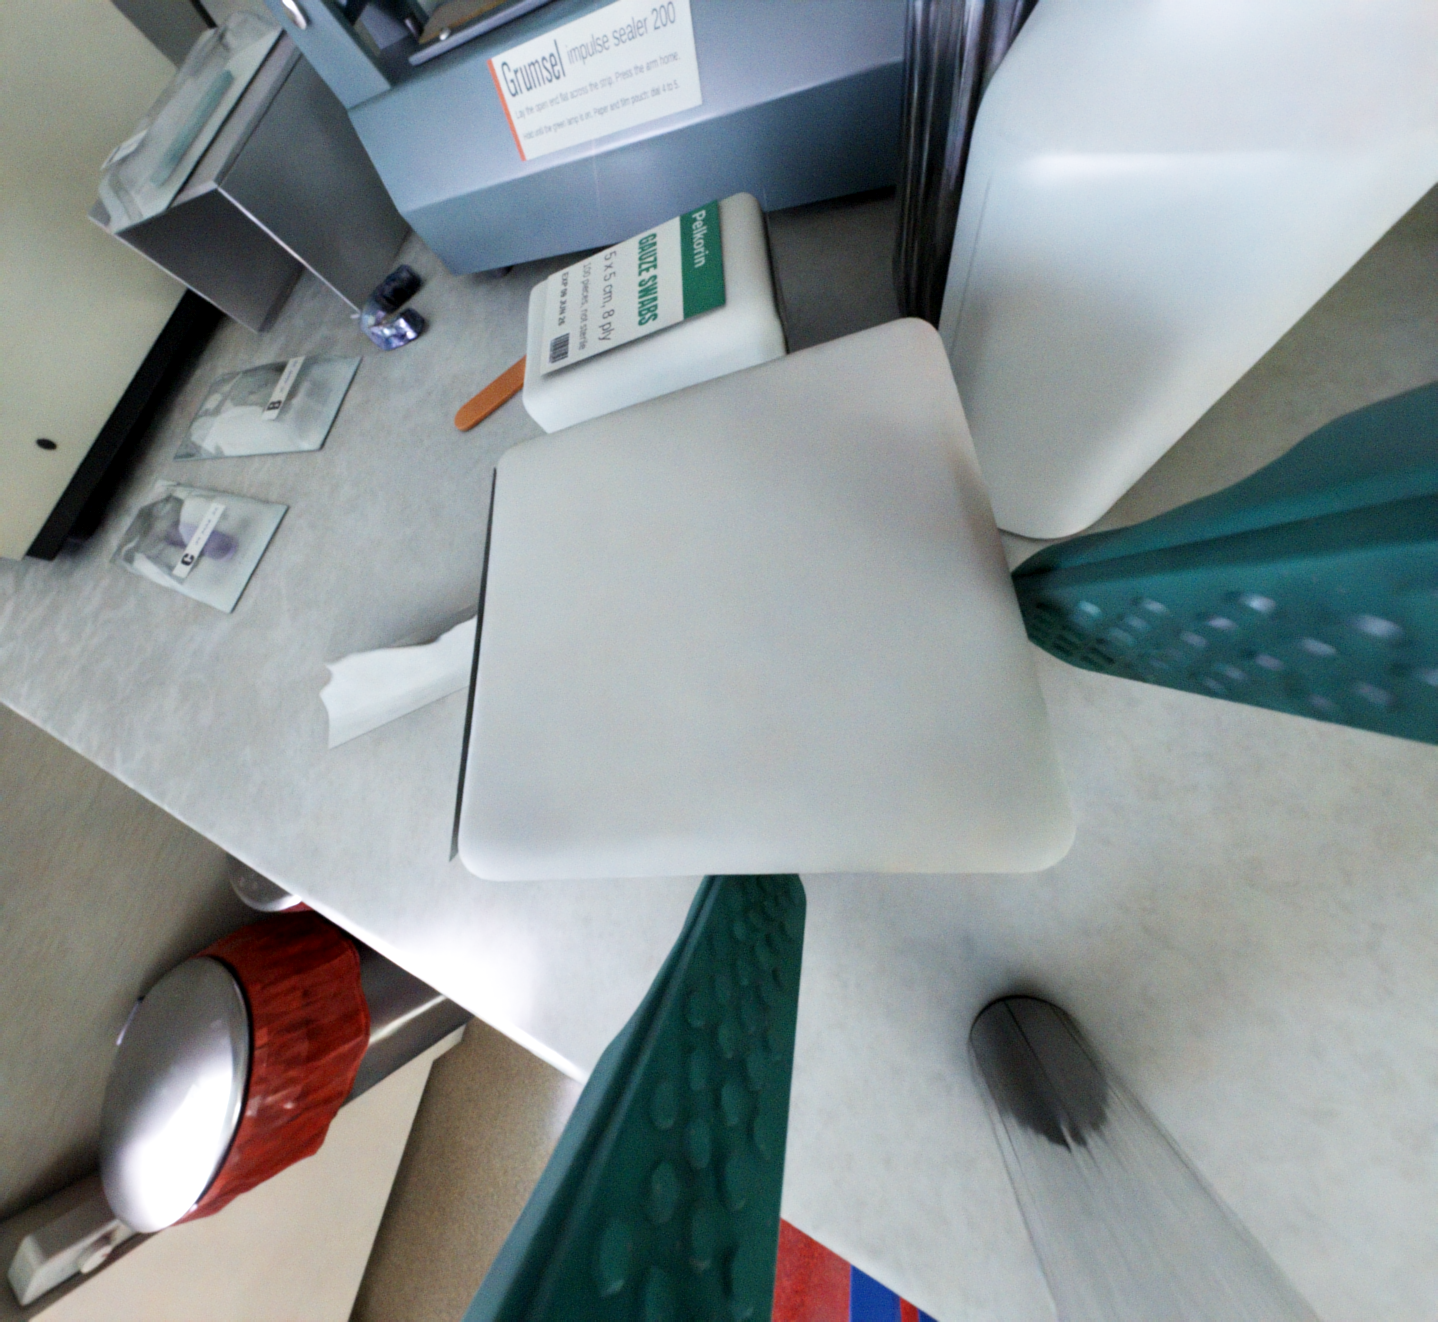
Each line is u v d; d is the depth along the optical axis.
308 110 0.249
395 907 0.157
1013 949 0.101
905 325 0.058
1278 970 0.087
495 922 0.143
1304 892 0.089
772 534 0.055
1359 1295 0.074
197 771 0.215
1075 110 0.051
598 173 0.183
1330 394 0.110
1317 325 0.115
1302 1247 0.077
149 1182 0.578
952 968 0.103
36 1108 0.649
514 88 0.169
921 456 0.052
